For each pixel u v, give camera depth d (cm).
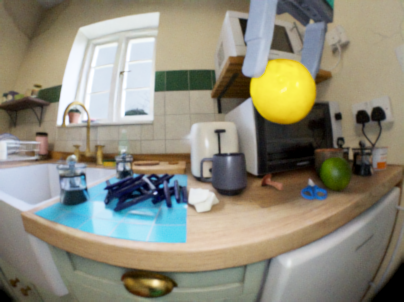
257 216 18.0
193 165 43.1
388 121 19.7
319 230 12.5
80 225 14.0
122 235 13.9
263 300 12.8
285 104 10.8
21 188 36.8
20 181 37.2
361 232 11.7
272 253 12.2
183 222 18.1
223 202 24.6
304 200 19.4
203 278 15.7
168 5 90.2
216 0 92.4
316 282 10.6
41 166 52.0
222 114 80.5
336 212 12.9
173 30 86.8
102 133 77.1
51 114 77.3
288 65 10.2
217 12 90.4
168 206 22.8
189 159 74.1
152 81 104.3
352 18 25.7
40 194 47.4
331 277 10.5
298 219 14.6
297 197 21.3
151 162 58.2
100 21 87.5
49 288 10.8
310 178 29.7
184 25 87.7
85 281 13.7
